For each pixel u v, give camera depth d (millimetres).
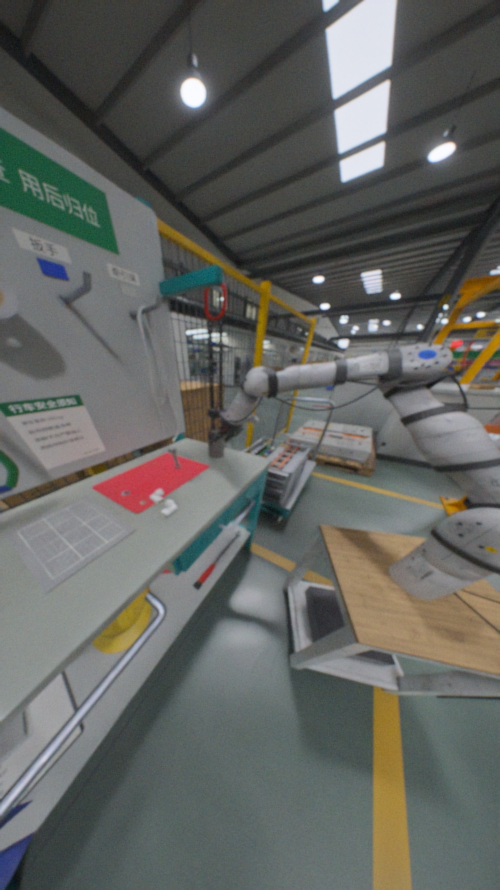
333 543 571
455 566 356
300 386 456
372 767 563
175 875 446
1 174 328
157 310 628
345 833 484
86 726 510
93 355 532
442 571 376
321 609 750
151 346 657
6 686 231
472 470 339
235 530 1102
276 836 482
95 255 460
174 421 878
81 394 544
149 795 529
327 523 1415
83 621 289
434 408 368
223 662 762
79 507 515
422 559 405
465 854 463
